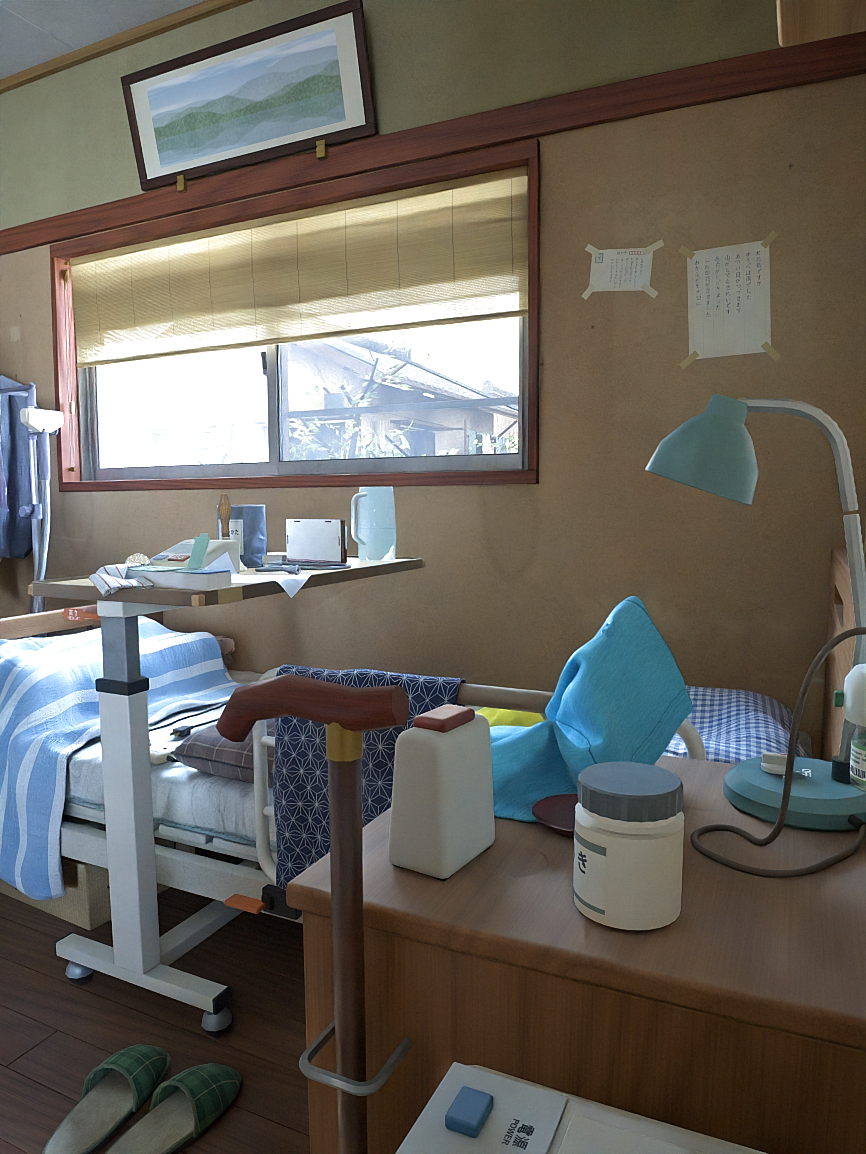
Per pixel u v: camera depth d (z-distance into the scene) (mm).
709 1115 454
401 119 2088
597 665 729
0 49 2522
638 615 768
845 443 672
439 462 2198
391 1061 518
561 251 1936
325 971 567
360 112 2096
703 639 1872
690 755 940
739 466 681
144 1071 1154
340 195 2168
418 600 2194
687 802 720
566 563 2002
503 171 1989
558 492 1994
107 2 2296
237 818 1375
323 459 2368
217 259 2405
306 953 573
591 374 1932
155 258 2515
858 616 677
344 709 488
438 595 2166
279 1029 1319
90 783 1531
